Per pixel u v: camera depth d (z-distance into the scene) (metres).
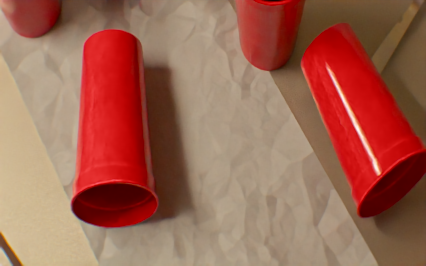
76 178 0.865
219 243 0.916
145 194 0.916
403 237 0.917
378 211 0.920
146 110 0.912
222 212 0.927
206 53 0.987
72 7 1.007
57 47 0.991
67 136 0.956
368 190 0.854
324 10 1.004
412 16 0.986
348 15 1.002
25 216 0.927
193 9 1.005
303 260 0.909
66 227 0.923
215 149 0.950
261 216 0.925
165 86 0.974
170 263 0.909
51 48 0.990
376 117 0.872
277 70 0.980
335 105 0.894
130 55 0.917
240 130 0.957
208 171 0.942
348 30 0.927
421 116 0.961
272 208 0.928
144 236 0.919
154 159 0.946
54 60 0.986
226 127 0.958
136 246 0.915
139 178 0.857
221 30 0.996
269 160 0.945
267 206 0.928
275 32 0.899
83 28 0.998
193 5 1.007
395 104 0.890
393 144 0.858
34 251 0.915
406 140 0.860
